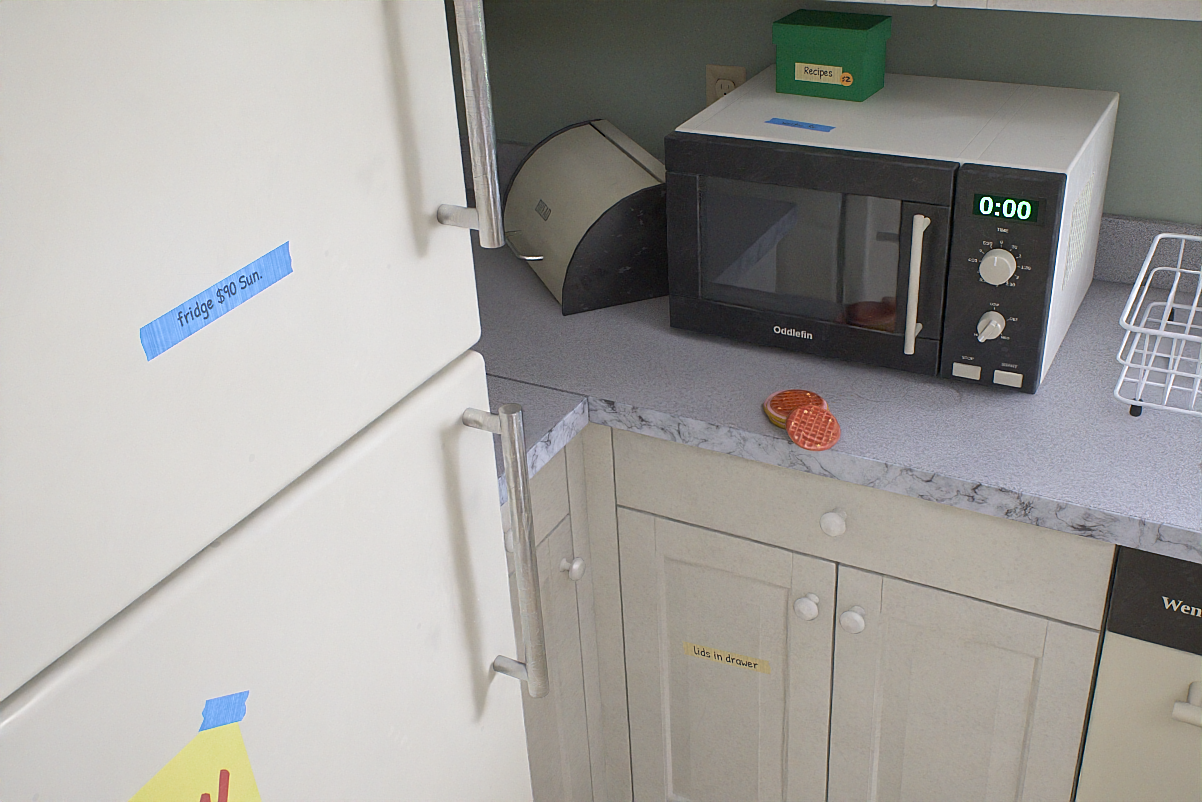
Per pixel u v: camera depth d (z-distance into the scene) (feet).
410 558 3.763
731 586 5.806
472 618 4.157
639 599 6.115
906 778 5.802
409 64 3.304
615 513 5.943
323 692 3.510
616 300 6.284
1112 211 6.136
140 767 2.937
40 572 2.575
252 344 2.991
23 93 2.328
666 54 6.917
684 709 6.332
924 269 5.176
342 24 3.049
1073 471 4.791
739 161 5.363
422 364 3.622
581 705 6.405
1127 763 5.116
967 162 4.992
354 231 3.240
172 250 2.717
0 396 2.411
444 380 3.767
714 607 5.902
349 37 3.080
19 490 2.491
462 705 4.211
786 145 5.286
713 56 6.786
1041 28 5.914
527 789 4.773
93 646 2.769
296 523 3.264
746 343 5.868
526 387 5.615
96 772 2.819
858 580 5.411
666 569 5.972
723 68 6.770
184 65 2.647
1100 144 5.428
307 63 2.969
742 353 5.783
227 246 2.857
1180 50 5.670
